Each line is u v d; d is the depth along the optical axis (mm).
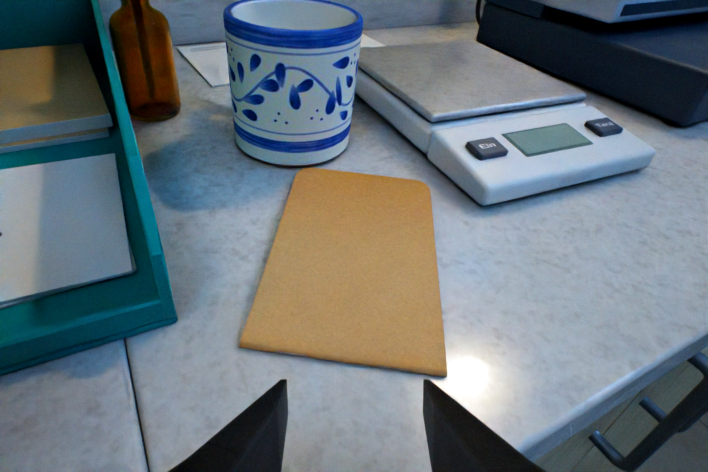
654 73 384
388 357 177
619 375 181
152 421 154
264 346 178
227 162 292
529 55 484
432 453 103
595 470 573
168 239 229
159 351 176
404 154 316
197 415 157
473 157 274
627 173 314
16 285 189
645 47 400
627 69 402
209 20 472
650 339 196
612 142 307
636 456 336
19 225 219
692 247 251
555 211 271
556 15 474
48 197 238
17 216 224
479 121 310
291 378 170
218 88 388
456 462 87
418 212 252
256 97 263
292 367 174
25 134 281
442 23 617
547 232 254
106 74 387
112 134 304
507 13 495
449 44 426
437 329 189
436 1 592
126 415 155
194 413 157
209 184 271
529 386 174
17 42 390
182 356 175
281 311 191
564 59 451
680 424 302
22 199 235
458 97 321
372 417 160
